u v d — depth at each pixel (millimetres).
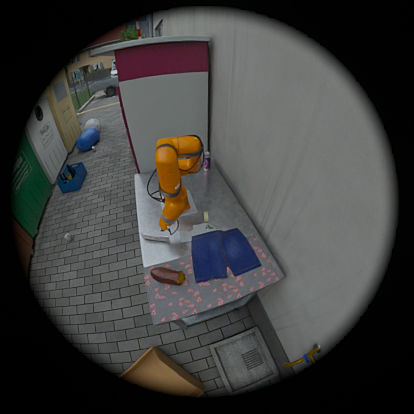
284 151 604
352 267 395
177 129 1183
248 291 681
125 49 710
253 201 933
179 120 1141
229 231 893
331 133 391
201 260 782
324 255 510
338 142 378
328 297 498
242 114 808
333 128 379
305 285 626
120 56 729
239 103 802
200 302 652
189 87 1001
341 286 438
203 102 1103
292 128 531
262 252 810
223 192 1103
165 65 858
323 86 356
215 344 1109
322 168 457
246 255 798
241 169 978
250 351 1079
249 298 1026
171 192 630
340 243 437
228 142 1050
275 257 829
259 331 1165
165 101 1018
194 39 761
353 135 326
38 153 2012
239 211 994
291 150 568
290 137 553
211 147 1372
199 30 924
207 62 915
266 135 680
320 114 405
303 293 644
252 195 928
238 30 577
